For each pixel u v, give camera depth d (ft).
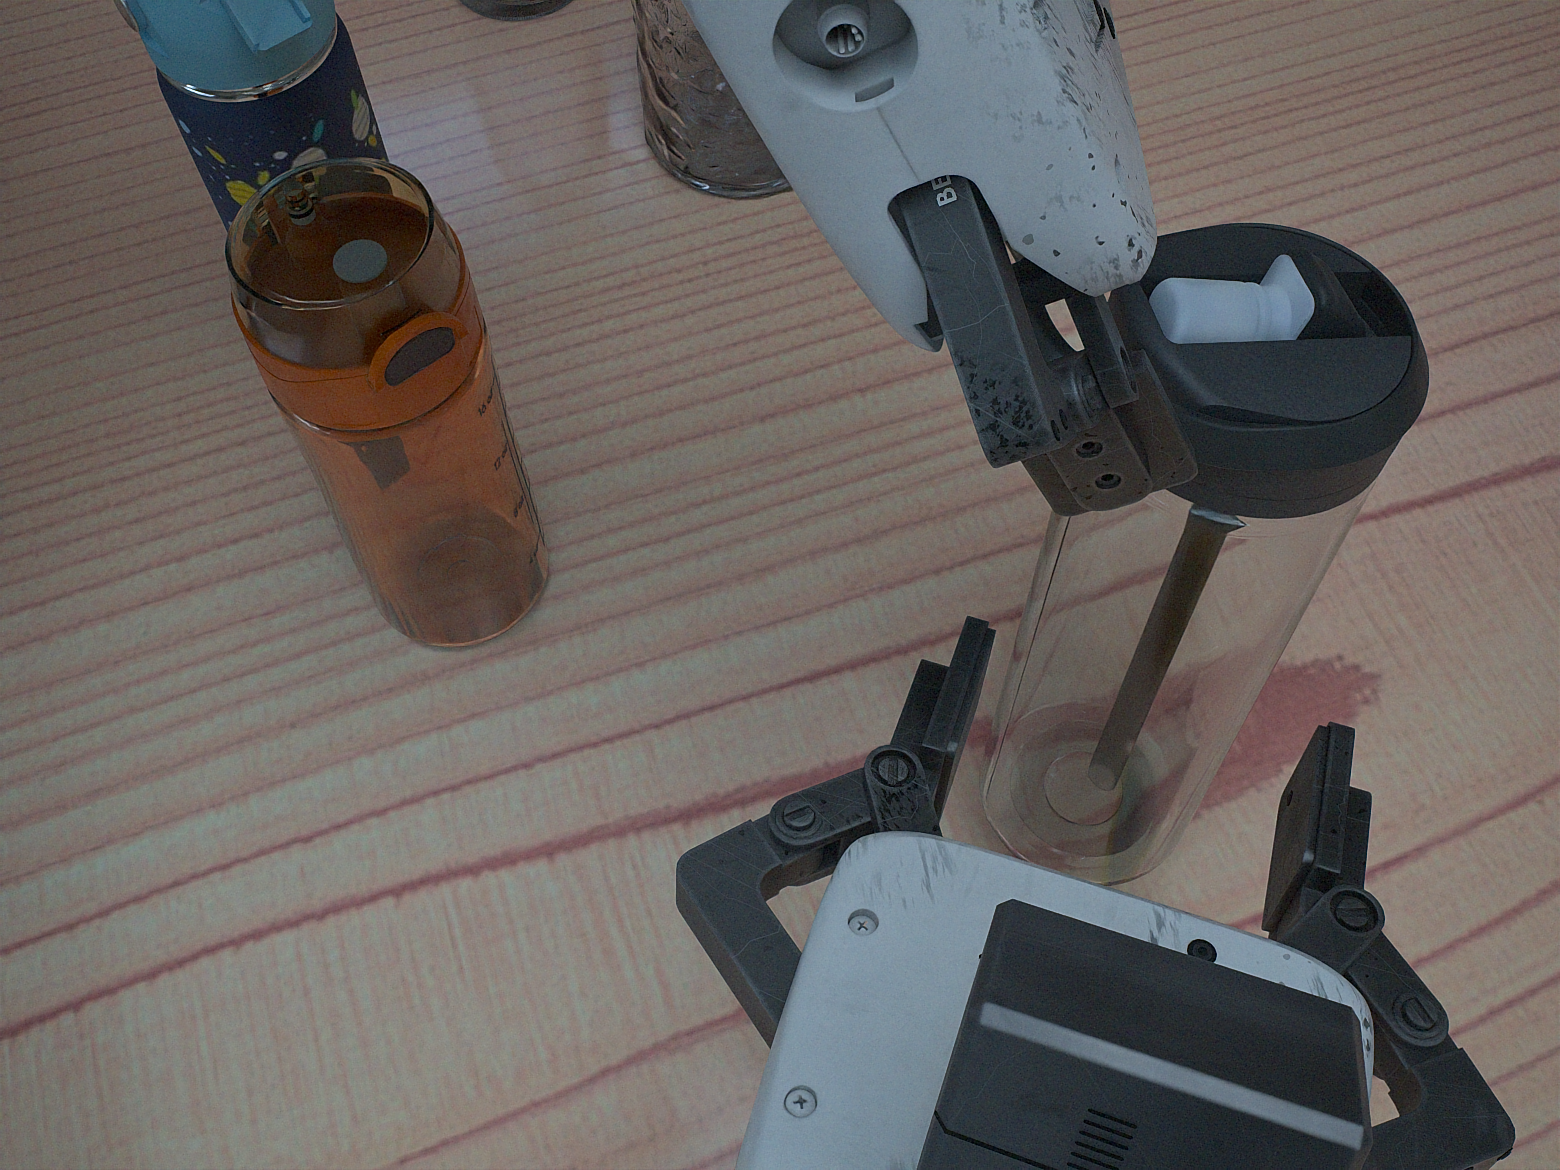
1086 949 0.555
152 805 1.878
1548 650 1.987
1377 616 2.010
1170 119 2.442
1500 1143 0.891
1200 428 1.065
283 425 2.151
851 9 0.723
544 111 2.446
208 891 1.826
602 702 1.948
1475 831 1.867
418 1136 1.693
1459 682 1.964
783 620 2.005
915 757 1.024
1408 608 2.016
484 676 1.965
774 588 2.028
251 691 1.953
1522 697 1.954
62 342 2.221
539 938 1.801
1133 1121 0.512
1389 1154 0.883
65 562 2.044
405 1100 1.711
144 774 1.898
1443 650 1.987
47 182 2.372
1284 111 2.452
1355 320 1.110
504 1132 1.695
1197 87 2.477
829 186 0.791
